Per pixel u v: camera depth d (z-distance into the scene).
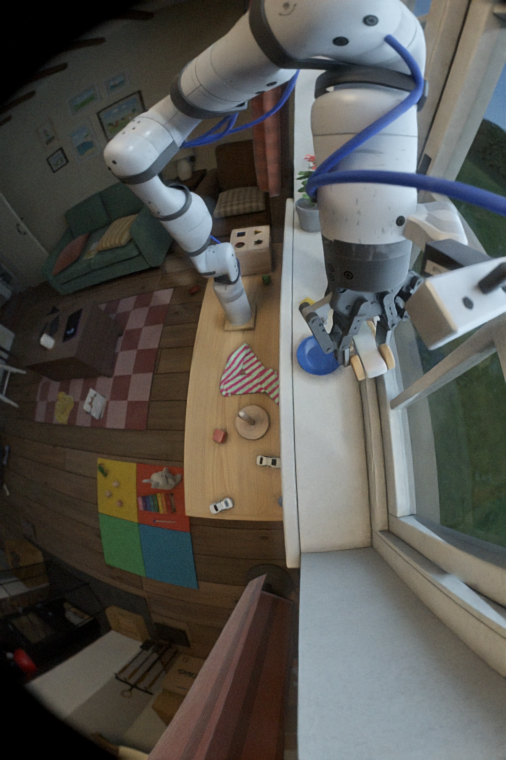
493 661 0.068
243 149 1.163
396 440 0.442
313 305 0.213
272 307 0.878
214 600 0.991
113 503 1.100
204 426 0.724
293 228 0.760
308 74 0.298
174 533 1.104
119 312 1.550
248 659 0.187
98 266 1.296
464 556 0.188
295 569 1.114
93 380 1.352
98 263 1.268
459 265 0.094
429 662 0.103
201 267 0.525
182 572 1.023
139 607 0.861
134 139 0.121
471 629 0.112
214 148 1.237
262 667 0.177
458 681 0.067
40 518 0.902
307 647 0.151
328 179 0.082
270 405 0.761
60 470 1.097
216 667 0.135
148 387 1.377
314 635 0.173
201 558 1.081
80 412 1.263
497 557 0.155
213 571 1.062
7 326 1.438
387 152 0.091
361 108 0.068
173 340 1.502
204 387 0.764
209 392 0.760
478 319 0.082
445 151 0.174
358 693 0.081
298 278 0.671
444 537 0.251
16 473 0.958
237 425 0.719
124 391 1.352
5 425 1.067
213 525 1.159
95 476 1.144
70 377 1.248
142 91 0.465
